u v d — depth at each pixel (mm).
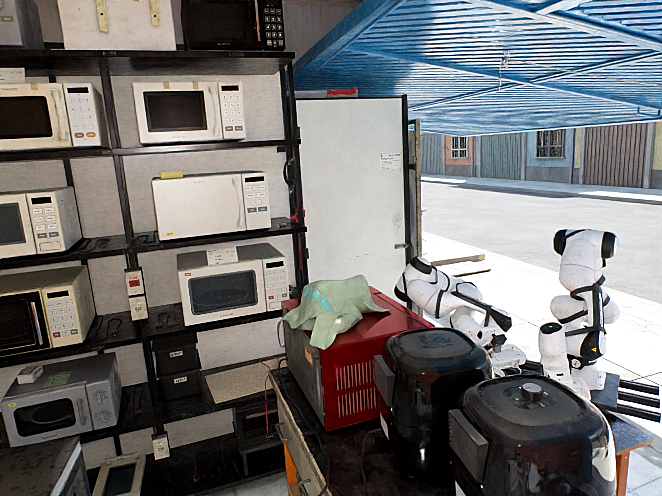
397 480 1140
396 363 1119
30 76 2153
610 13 1442
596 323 1460
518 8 1443
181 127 2046
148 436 2707
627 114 3103
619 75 2150
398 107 2856
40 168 2269
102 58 1889
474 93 2853
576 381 1494
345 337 1350
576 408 870
